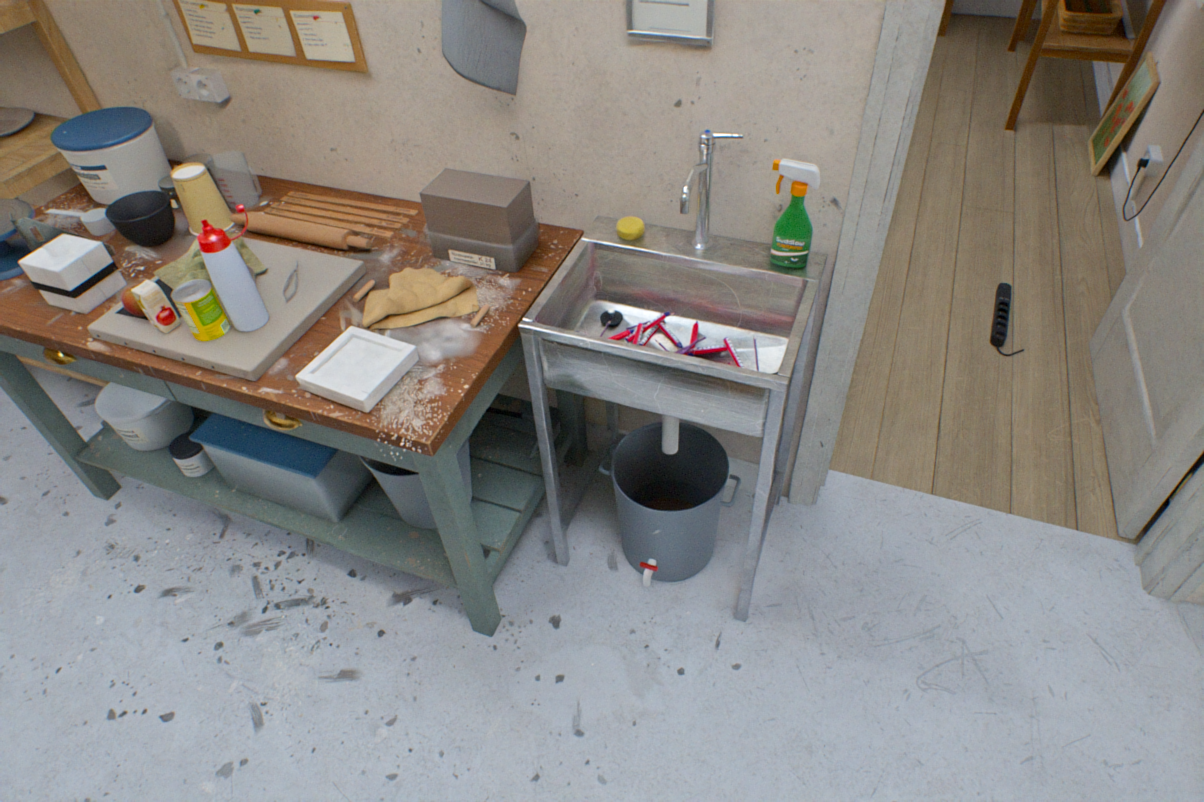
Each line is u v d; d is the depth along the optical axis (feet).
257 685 6.239
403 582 6.888
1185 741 5.632
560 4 4.894
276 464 6.130
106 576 7.061
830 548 6.957
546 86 5.330
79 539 7.380
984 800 5.399
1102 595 6.501
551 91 5.343
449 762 5.741
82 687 6.291
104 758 5.869
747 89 4.833
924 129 12.765
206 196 6.071
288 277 5.579
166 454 7.230
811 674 6.116
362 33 5.574
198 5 5.852
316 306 5.314
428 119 5.886
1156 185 9.555
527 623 6.547
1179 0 10.487
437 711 6.026
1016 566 6.738
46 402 6.875
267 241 6.133
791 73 4.667
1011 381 8.400
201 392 5.398
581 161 5.648
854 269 5.383
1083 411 8.034
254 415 5.342
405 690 6.160
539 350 5.151
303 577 6.967
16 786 5.753
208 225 4.669
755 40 4.611
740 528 7.158
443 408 4.674
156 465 7.134
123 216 6.149
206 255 4.724
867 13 4.291
